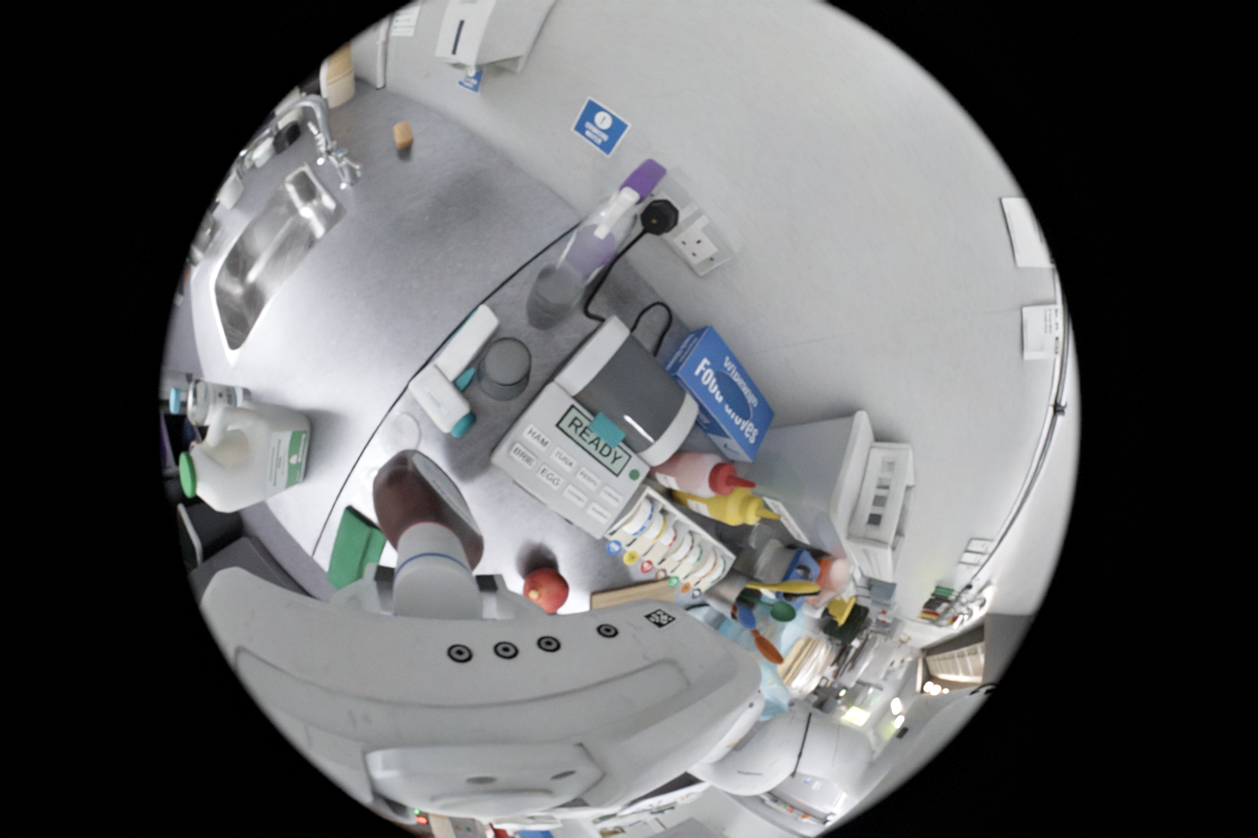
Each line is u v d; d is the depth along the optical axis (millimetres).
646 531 411
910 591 718
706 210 294
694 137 231
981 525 240
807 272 301
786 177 213
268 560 514
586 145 311
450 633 64
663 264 460
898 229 160
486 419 383
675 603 527
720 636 84
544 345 420
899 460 323
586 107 242
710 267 361
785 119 148
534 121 292
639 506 404
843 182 169
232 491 77
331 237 242
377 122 216
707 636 84
